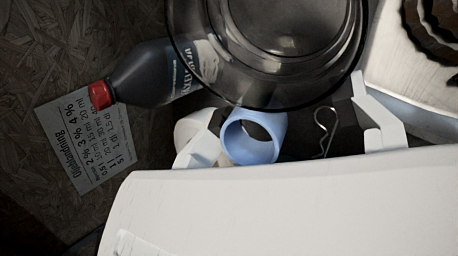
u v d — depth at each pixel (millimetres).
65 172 323
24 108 229
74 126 300
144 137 454
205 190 82
